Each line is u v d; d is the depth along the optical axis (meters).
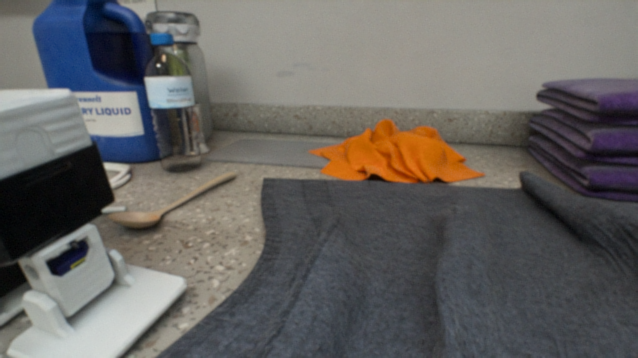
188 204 0.349
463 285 0.173
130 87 0.455
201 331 0.175
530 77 0.544
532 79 0.544
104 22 0.457
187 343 0.167
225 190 0.386
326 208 0.316
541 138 0.493
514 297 0.199
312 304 0.159
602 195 0.346
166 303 0.191
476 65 0.560
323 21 0.609
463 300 0.164
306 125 0.668
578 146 0.368
